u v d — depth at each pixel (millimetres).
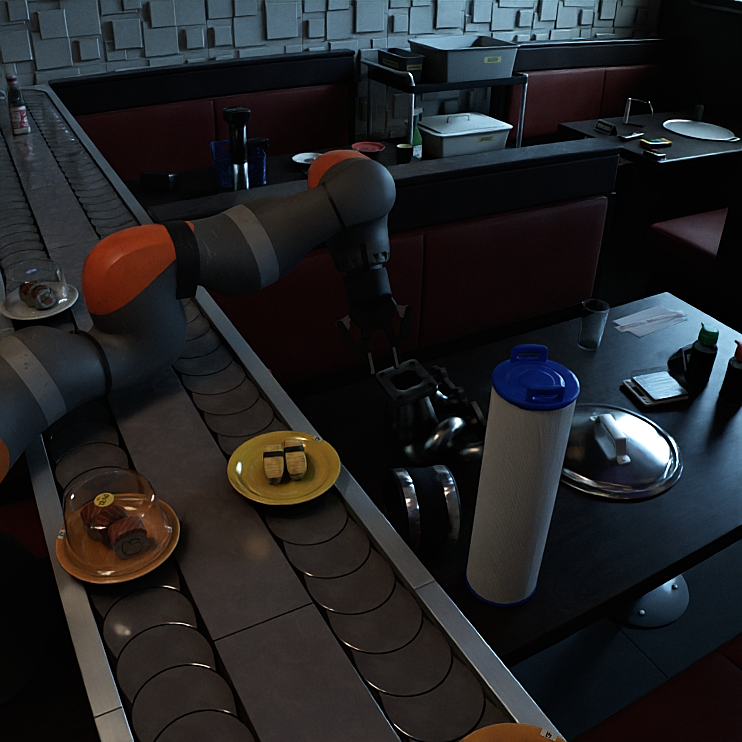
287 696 729
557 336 1964
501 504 1106
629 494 1438
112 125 3272
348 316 1282
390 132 4194
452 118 4087
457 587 1253
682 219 3495
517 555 1150
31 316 1345
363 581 865
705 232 3360
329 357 2128
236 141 2660
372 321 1281
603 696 1876
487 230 2190
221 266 1114
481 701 731
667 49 4565
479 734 668
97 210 1848
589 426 1591
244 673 751
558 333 1978
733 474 1498
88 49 3217
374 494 1448
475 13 4065
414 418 1501
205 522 936
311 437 1043
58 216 1806
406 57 3778
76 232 1718
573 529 1369
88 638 780
